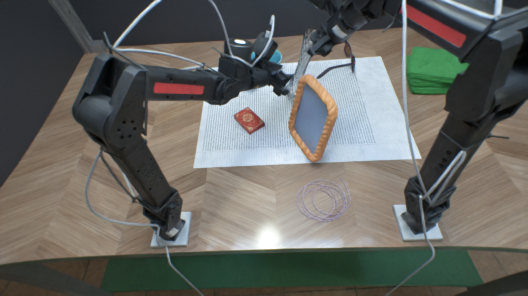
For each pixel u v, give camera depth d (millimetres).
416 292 1368
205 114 983
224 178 828
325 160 840
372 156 837
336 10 645
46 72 1031
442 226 708
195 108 1004
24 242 760
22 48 956
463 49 415
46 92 1024
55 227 776
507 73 385
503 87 403
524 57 426
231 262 1270
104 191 831
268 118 953
